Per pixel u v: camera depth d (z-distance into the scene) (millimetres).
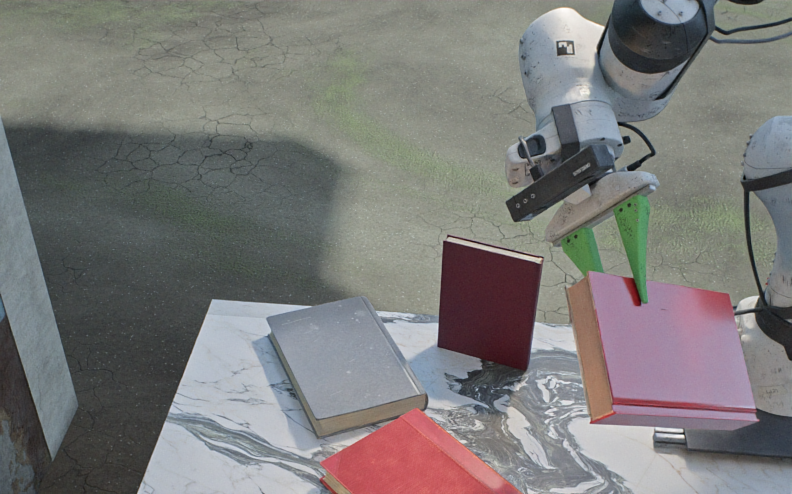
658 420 1013
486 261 1353
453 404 1391
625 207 1039
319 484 1271
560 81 1078
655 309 1043
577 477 1292
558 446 1334
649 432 1359
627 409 976
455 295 1410
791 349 1294
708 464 1315
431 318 1537
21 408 2189
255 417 1361
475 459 1262
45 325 2289
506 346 1433
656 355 1021
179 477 1273
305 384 1360
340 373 1379
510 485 1230
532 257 1338
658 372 1014
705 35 1026
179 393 1393
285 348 1417
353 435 1339
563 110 1062
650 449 1334
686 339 1056
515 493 1220
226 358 1453
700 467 1311
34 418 2263
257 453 1309
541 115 1089
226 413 1365
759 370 1342
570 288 1025
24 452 2219
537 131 1072
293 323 1461
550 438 1345
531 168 1056
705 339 1075
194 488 1260
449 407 1386
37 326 2244
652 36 1006
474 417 1372
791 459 1326
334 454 1262
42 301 2263
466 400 1398
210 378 1419
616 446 1336
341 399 1339
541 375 1442
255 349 1470
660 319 1043
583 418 1376
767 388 1343
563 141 1052
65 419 2446
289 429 1345
